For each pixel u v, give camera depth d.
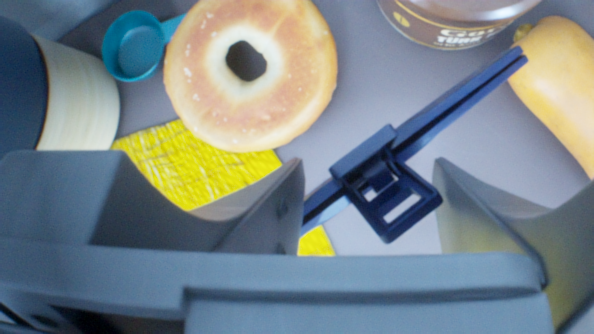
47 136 0.169
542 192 0.272
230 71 0.226
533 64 0.225
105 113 0.219
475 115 0.265
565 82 0.223
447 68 0.262
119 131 0.241
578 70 0.222
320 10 0.252
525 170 0.270
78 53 0.206
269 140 0.228
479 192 0.113
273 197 0.110
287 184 0.126
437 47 0.253
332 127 0.256
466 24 0.189
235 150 0.229
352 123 0.257
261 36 0.220
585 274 0.058
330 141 0.257
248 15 0.216
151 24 0.235
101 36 0.235
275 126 0.227
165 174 0.244
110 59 0.221
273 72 0.225
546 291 0.071
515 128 0.268
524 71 0.229
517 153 0.269
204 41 0.212
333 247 0.260
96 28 0.235
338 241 0.260
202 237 0.066
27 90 0.145
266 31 0.219
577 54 0.223
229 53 0.247
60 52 0.183
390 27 0.257
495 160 0.268
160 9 0.240
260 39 0.220
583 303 0.059
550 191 0.272
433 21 0.197
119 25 0.220
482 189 0.116
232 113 0.222
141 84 0.241
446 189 0.138
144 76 0.221
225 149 0.228
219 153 0.248
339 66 0.255
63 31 0.235
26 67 0.145
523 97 0.239
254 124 0.225
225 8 0.212
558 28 0.226
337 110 0.256
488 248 0.098
